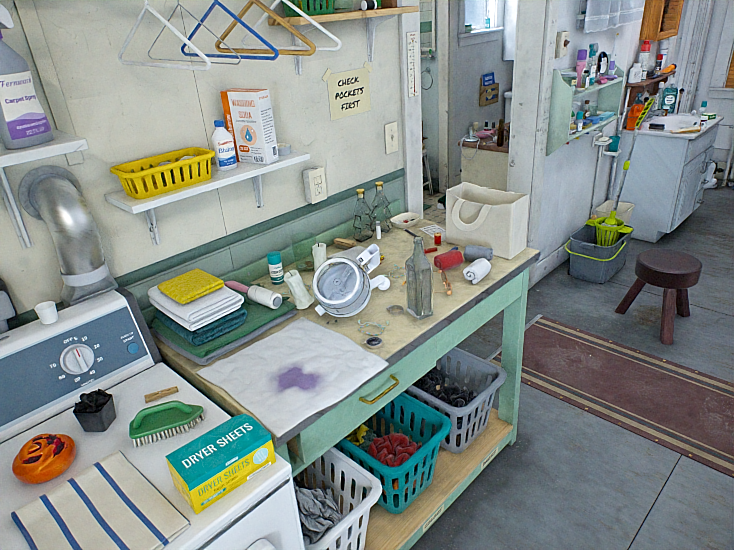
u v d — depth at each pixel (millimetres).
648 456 2177
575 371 2666
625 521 1926
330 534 1515
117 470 1065
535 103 2894
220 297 1411
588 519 1941
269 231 1812
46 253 1332
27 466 1045
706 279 3388
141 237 1495
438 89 4727
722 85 4697
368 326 1508
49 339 1234
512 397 2157
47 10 1200
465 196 1972
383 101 2036
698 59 4615
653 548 1831
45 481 1057
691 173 3701
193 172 1410
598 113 3422
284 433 1167
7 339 1206
